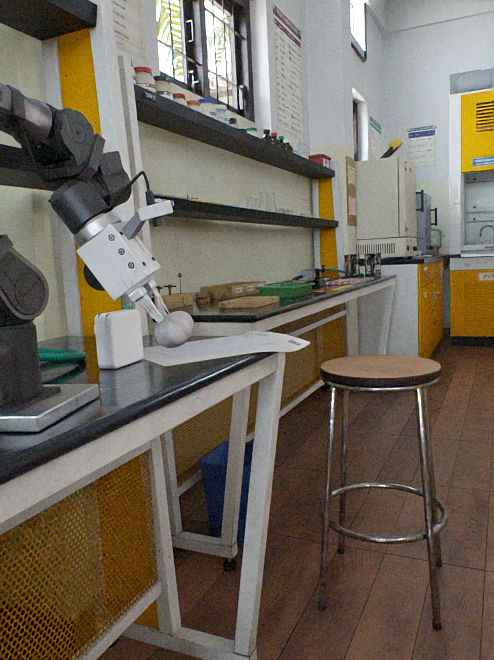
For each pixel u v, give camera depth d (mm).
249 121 2943
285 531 1987
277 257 3326
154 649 1416
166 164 2225
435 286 4817
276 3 3272
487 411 3298
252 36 3189
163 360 939
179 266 2322
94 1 1181
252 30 3184
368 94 5493
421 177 6094
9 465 491
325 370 1515
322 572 1528
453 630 1432
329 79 3740
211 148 2565
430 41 5871
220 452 2021
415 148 6077
